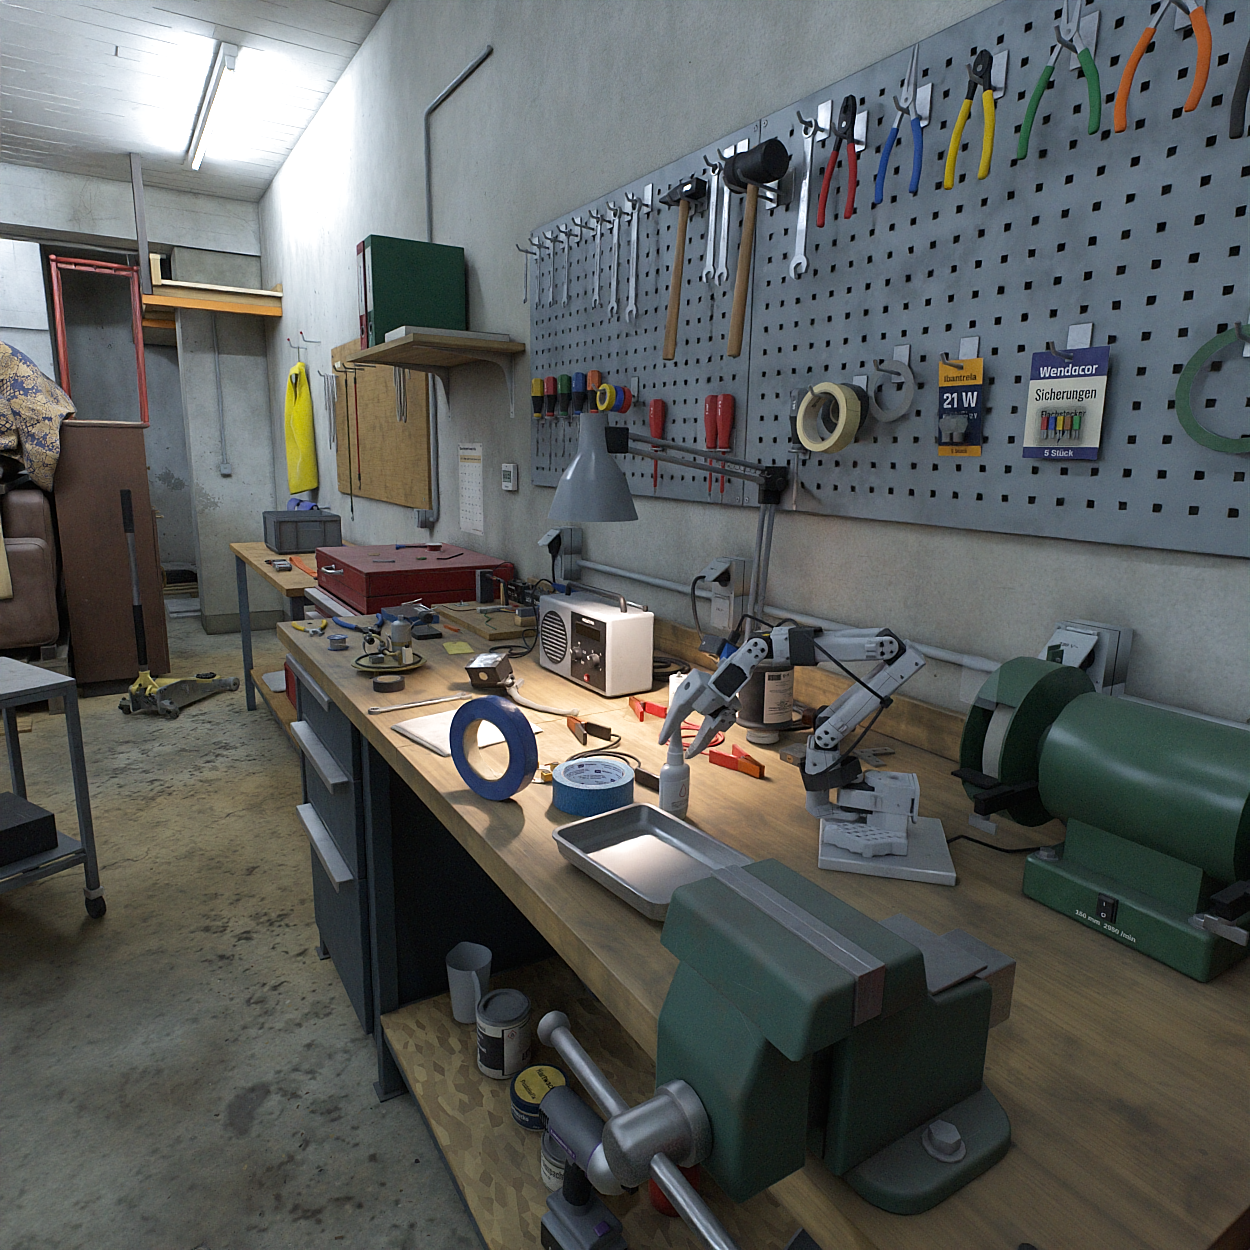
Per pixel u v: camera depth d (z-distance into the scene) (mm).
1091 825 789
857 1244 473
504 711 998
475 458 2674
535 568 2367
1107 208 953
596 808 990
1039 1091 576
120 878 2568
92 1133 1621
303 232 4438
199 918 2360
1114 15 928
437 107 2679
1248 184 836
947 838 956
